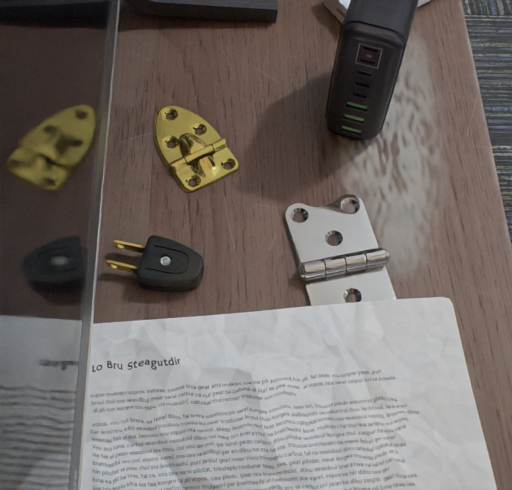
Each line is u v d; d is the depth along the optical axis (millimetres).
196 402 391
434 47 512
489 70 1244
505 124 1194
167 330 409
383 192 457
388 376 401
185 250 417
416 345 410
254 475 373
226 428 384
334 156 467
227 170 456
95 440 380
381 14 401
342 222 443
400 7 404
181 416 387
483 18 1298
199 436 381
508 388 403
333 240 440
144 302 417
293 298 422
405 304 419
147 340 406
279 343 407
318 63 501
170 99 482
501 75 1240
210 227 440
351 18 401
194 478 371
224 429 384
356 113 449
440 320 418
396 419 390
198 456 376
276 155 466
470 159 471
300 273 420
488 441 389
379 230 444
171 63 496
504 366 409
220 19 512
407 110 485
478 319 421
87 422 384
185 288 417
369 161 467
